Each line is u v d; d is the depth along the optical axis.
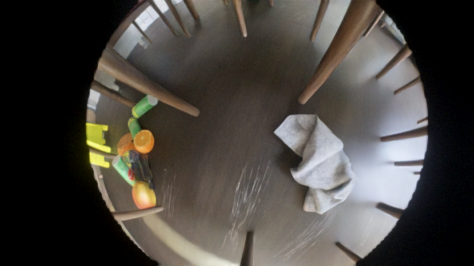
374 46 0.380
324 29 0.416
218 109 0.355
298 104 0.335
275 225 0.259
